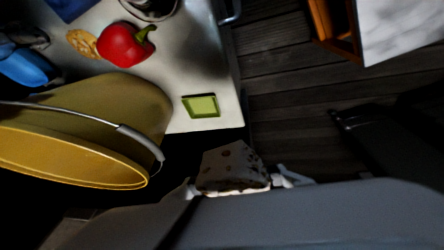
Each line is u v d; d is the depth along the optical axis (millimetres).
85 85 258
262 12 598
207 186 125
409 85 787
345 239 59
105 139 197
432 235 54
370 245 57
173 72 330
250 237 68
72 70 351
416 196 70
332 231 63
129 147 221
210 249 68
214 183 123
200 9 235
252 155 149
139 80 333
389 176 606
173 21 251
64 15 252
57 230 428
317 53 703
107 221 101
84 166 360
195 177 150
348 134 875
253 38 677
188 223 84
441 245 51
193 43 277
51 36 286
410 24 305
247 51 725
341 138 1199
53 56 325
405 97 847
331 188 86
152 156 279
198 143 770
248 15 610
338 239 59
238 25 666
